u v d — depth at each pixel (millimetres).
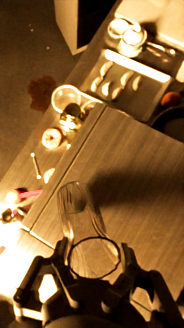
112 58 805
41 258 198
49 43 1876
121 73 800
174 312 139
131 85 789
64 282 162
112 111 457
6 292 812
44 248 425
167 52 792
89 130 455
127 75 770
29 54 1878
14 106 1813
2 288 815
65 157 450
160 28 801
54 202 438
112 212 424
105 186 433
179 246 402
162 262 401
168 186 421
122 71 801
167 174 425
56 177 446
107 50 793
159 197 420
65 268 177
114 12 844
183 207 412
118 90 758
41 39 1890
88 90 802
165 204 416
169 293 155
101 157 443
